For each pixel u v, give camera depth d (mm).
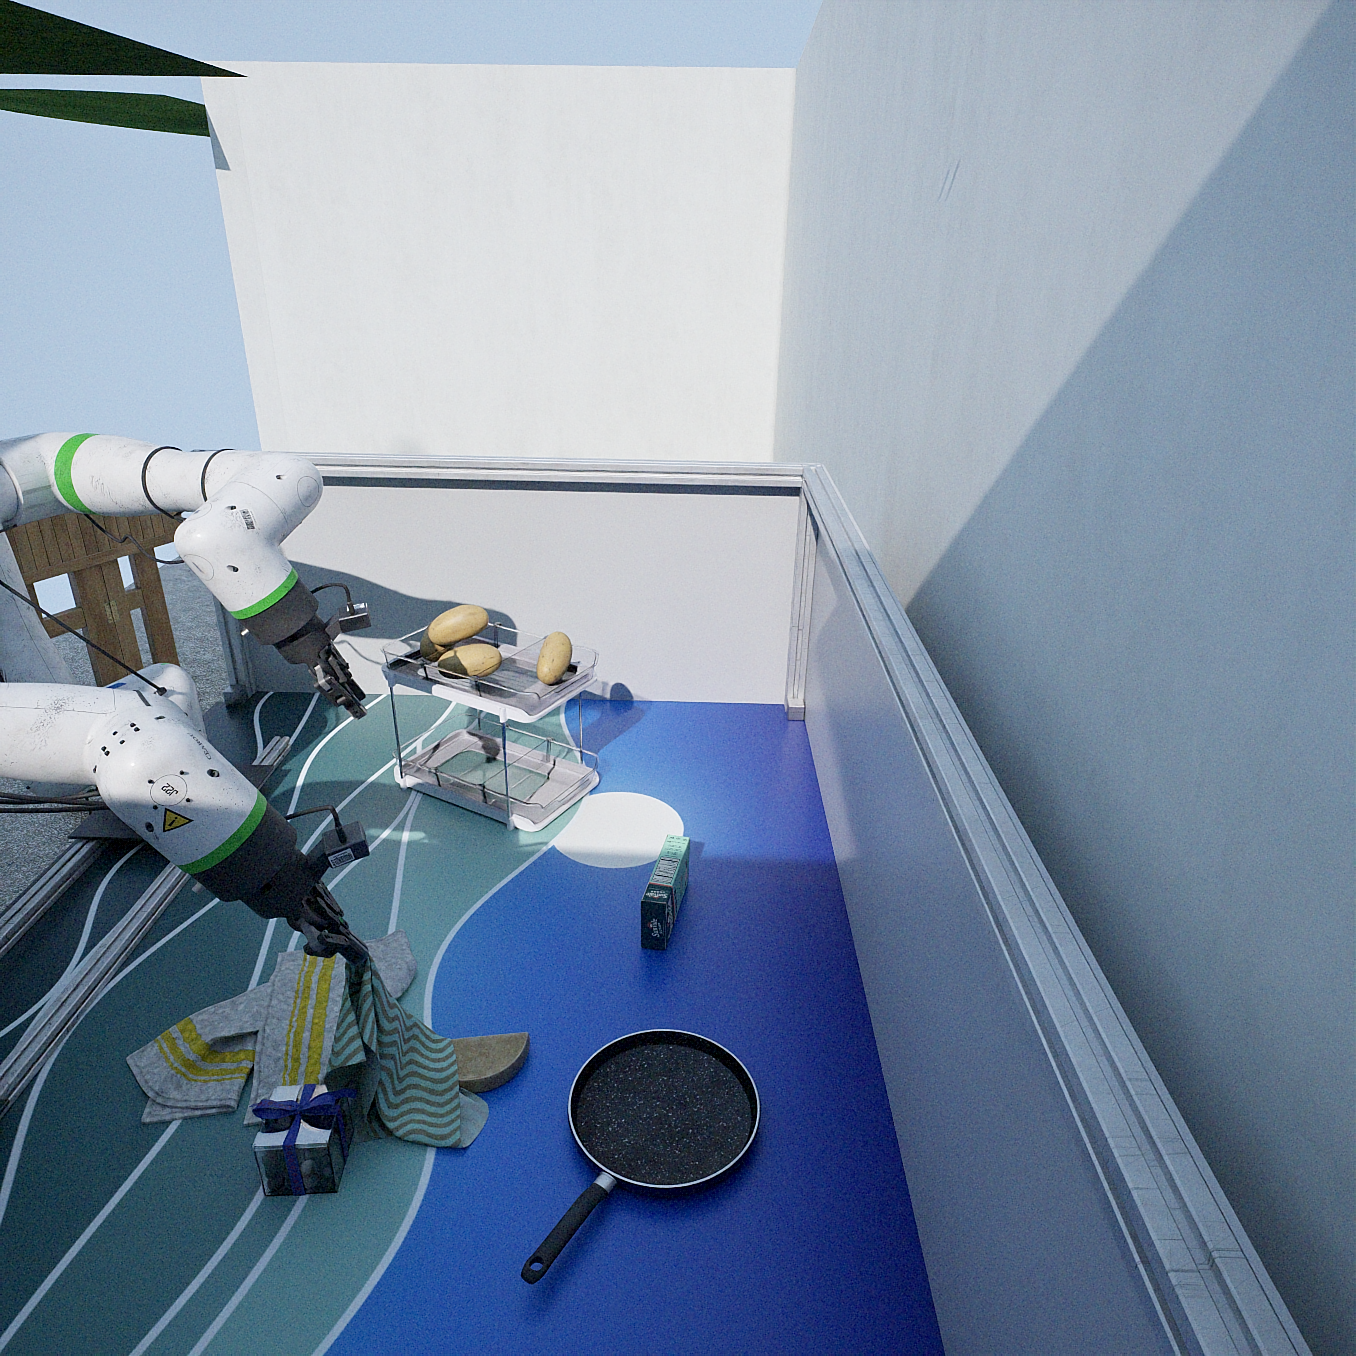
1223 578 634
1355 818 495
